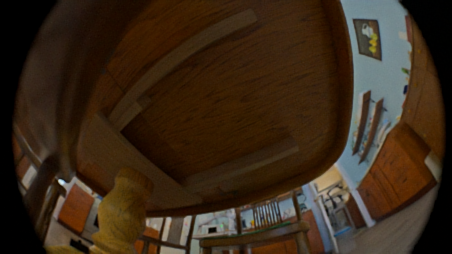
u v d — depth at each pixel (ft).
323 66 0.972
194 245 8.795
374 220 3.407
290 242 4.832
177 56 0.756
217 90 1.125
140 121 1.256
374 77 3.279
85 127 1.208
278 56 0.946
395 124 2.200
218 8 0.693
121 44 0.739
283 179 2.114
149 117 1.237
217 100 1.184
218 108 1.235
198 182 1.683
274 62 0.980
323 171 1.771
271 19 0.749
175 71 0.986
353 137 6.725
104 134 1.006
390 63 1.952
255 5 0.679
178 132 1.380
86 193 4.226
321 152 1.754
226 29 0.671
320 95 1.169
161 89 1.070
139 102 0.957
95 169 1.852
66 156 0.188
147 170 1.371
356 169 6.419
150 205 2.774
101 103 1.048
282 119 1.345
